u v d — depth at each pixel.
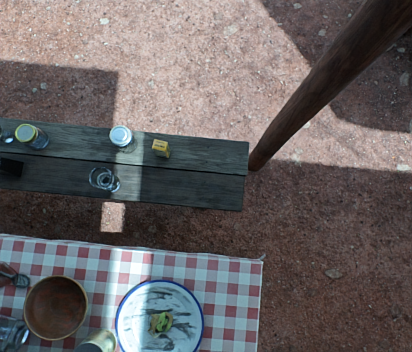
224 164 1.257
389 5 0.458
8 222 1.635
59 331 0.829
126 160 1.252
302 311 1.594
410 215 1.681
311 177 1.704
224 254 1.630
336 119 1.761
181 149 1.263
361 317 1.596
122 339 0.847
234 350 0.867
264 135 1.193
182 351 0.849
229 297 0.889
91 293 0.884
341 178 1.707
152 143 1.265
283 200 1.683
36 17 1.826
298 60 1.812
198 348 0.866
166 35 1.819
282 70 1.799
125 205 1.662
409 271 1.636
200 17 1.842
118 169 1.246
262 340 1.567
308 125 1.746
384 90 1.792
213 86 1.777
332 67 0.639
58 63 1.781
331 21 1.854
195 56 1.801
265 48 1.820
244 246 1.638
